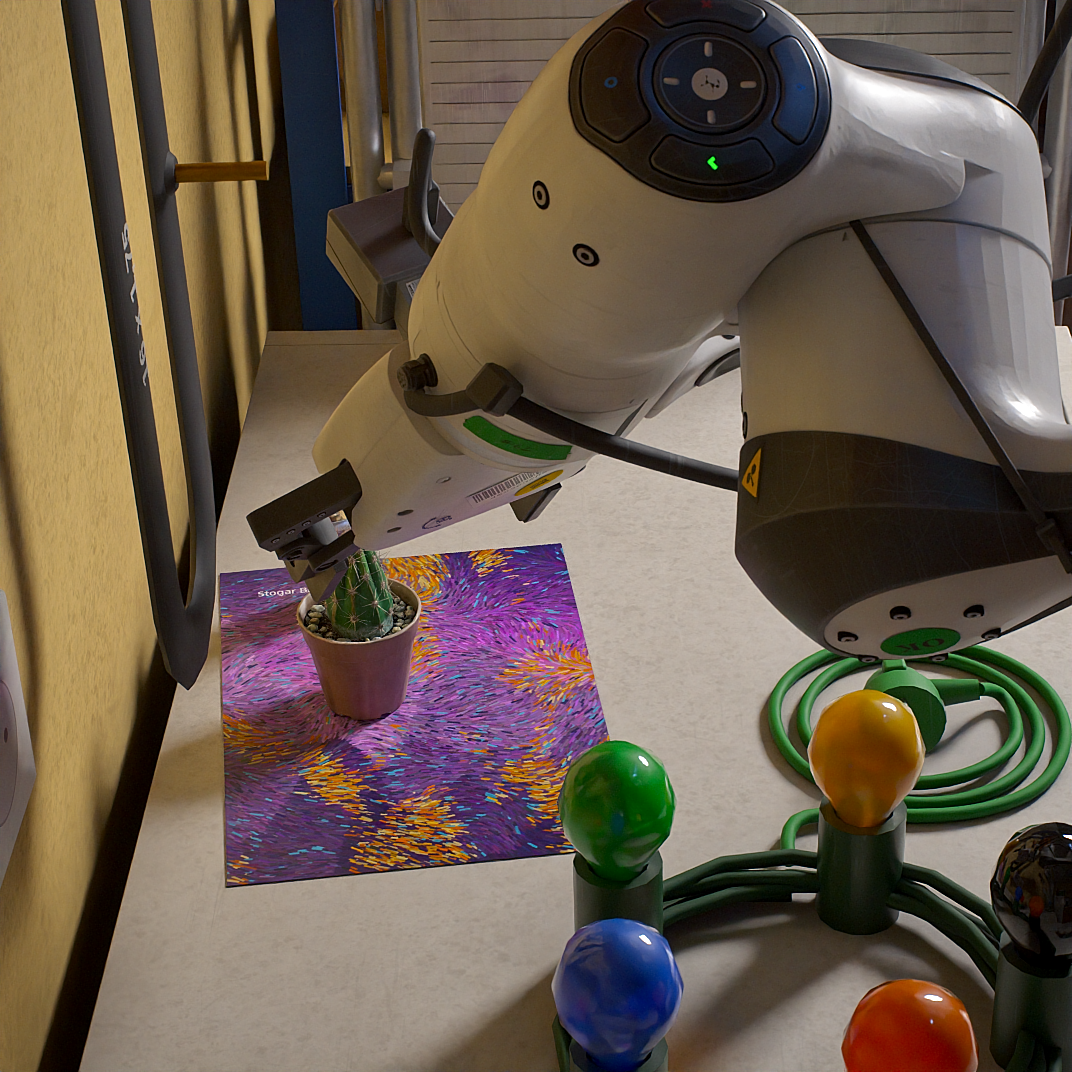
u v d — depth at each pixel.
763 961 0.947
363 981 0.944
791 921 0.966
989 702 1.087
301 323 1.718
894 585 0.688
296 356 1.386
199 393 0.927
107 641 1.063
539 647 1.132
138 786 1.127
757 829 1.016
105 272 0.790
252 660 1.130
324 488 0.878
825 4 1.325
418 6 1.331
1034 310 0.719
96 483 1.044
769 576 0.715
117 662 1.084
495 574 1.186
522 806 1.032
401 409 0.830
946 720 1.047
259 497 1.255
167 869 1.004
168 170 0.872
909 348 0.696
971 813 1.014
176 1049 0.915
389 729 1.081
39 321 0.944
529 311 0.723
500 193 0.709
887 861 0.942
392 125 1.447
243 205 1.459
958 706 1.085
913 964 0.943
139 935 0.970
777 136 0.664
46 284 0.956
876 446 0.687
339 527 1.131
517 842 1.012
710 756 1.059
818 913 0.969
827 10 1.326
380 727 1.083
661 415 1.317
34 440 0.935
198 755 1.070
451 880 0.994
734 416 1.314
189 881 0.997
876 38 1.333
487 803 1.035
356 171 1.456
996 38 1.331
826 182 0.682
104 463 1.061
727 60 0.670
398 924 0.972
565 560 1.196
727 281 0.696
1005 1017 0.882
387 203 0.897
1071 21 0.797
